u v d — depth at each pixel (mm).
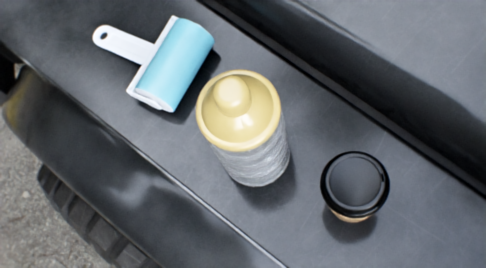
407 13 700
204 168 768
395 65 689
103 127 895
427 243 712
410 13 699
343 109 767
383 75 693
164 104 761
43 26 849
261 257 849
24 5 862
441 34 686
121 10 841
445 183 728
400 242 716
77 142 947
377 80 701
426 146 754
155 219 875
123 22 836
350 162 641
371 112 774
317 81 782
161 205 875
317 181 747
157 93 747
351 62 712
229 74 625
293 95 779
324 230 730
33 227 1893
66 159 949
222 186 759
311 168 752
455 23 686
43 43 842
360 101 779
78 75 823
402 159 741
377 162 634
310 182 748
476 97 659
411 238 716
